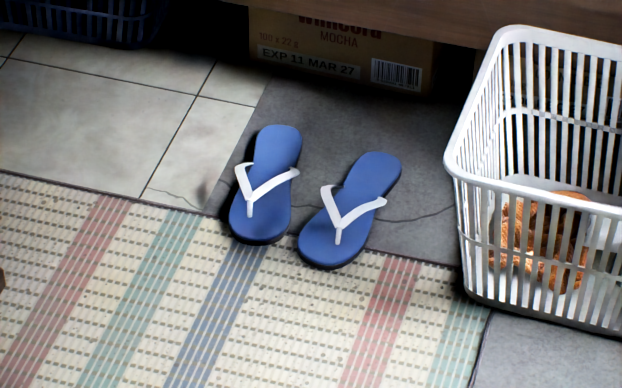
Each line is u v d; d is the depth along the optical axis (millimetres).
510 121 2085
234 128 2234
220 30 2404
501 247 1883
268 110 2265
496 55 1991
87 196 2119
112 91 2291
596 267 2032
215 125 2238
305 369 1899
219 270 2021
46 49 2362
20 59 2344
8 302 1977
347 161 2186
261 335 1939
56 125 2232
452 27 2084
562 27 2034
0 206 2102
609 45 1991
